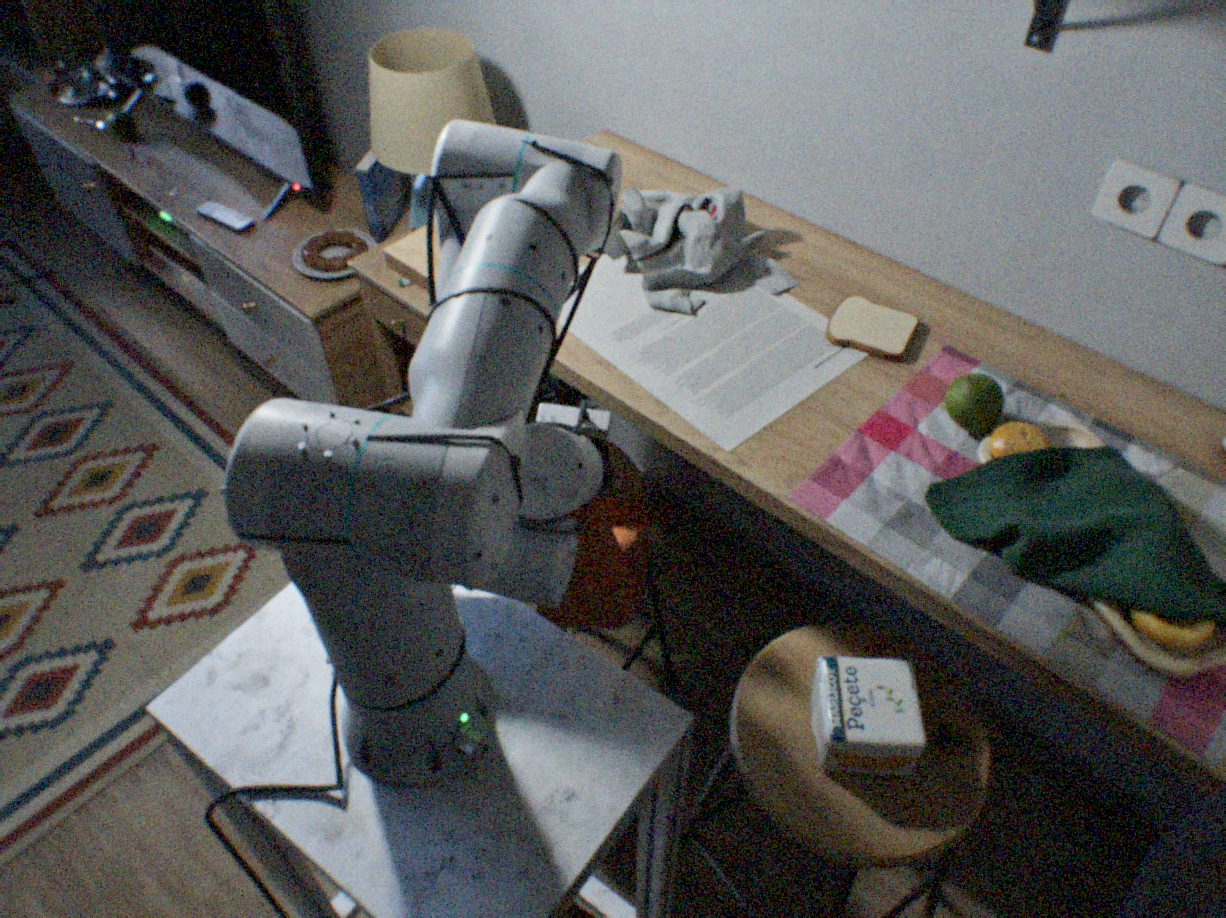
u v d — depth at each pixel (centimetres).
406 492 66.3
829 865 172.5
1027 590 103.8
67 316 282.7
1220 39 101.8
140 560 220.2
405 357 233.9
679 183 161.9
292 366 228.6
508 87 188.5
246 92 218.1
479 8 181.6
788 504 112.6
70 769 185.3
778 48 140.5
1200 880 127.3
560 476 96.3
